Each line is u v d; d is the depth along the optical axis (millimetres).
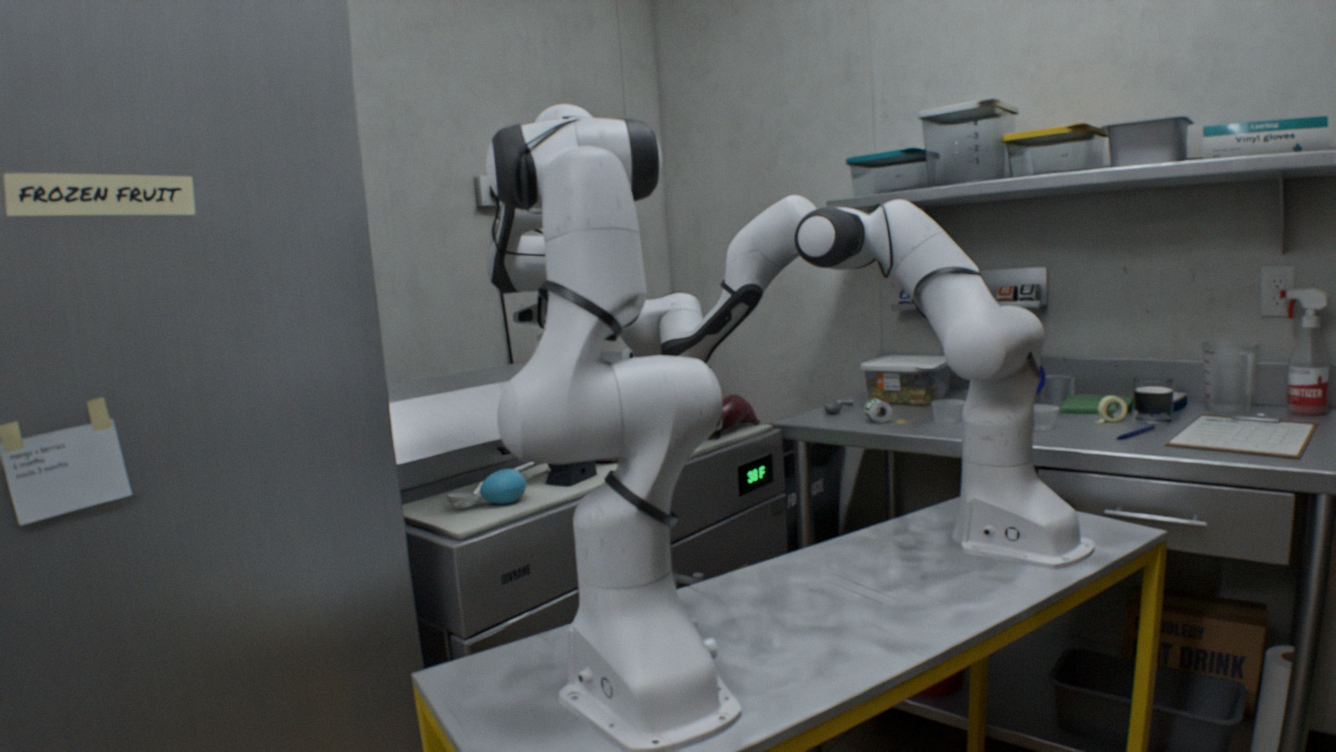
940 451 1588
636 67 2614
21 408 758
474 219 2163
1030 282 1958
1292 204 1537
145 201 840
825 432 1768
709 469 1616
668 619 844
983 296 1177
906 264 1252
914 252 1240
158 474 866
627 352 1732
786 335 2498
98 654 819
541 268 1297
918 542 1285
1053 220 1900
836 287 2349
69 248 785
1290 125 1359
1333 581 1572
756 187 2488
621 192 845
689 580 1532
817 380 2445
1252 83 1548
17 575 758
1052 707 1663
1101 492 1385
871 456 2357
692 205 2676
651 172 941
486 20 2156
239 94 910
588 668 859
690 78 2597
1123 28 1709
